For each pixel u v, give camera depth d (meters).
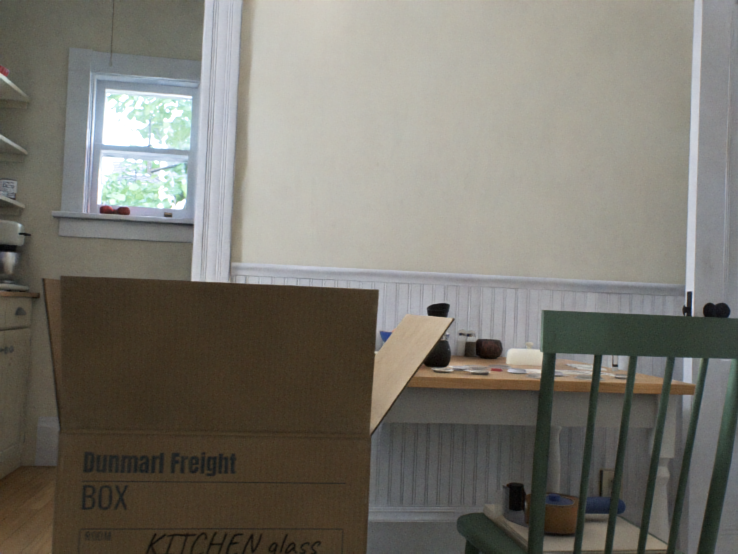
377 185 2.343
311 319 1.000
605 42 2.469
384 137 2.351
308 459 1.024
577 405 1.647
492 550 1.352
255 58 2.300
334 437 1.030
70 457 0.985
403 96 2.364
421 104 2.372
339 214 2.323
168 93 3.928
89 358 0.973
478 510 2.346
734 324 1.228
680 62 2.505
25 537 2.614
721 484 1.264
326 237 2.315
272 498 1.016
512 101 2.416
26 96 3.672
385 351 1.401
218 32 2.270
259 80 2.300
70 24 3.785
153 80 3.855
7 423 3.428
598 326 1.165
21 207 3.697
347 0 2.348
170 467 1.000
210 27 2.262
